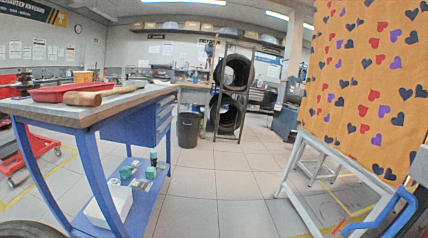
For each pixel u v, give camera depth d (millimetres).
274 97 5011
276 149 2215
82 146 261
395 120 292
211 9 3676
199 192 1176
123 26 4163
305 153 2145
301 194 1201
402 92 261
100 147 1551
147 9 3672
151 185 954
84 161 274
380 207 293
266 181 1405
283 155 2025
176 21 4258
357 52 447
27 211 447
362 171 420
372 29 339
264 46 4613
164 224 811
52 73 2357
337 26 547
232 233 808
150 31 4199
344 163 537
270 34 4472
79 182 929
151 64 4482
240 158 1841
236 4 3189
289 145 2427
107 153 1468
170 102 1074
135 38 4355
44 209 545
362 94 442
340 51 561
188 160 1654
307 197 1153
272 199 1147
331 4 545
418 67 183
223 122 2886
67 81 2551
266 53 4694
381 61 336
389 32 268
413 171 109
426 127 169
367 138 416
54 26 1982
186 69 4817
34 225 164
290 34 2743
